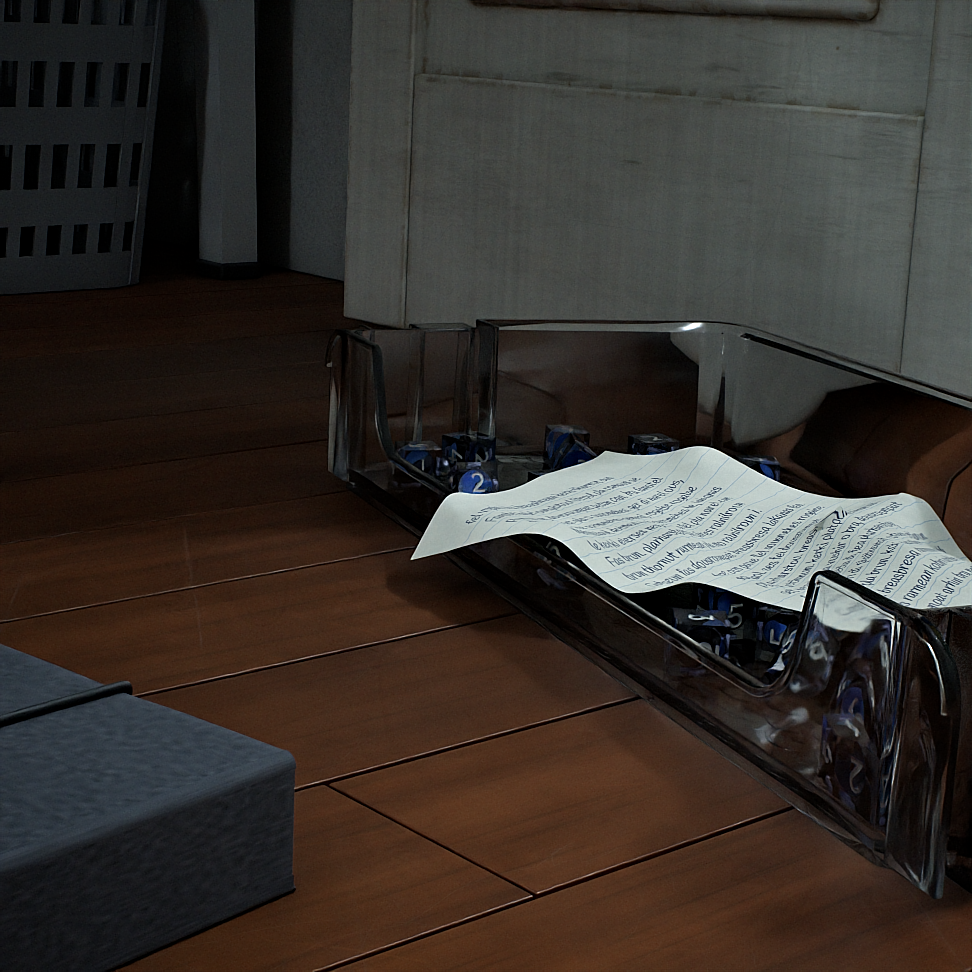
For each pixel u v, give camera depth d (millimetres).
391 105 1126
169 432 918
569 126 1028
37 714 460
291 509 792
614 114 1004
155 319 1230
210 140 1395
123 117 1316
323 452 894
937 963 434
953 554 715
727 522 726
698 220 973
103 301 1292
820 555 681
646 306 1005
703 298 977
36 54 1263
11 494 794
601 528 691
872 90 899
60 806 410
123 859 409
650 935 441
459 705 580
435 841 486
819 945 440
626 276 1012
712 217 966
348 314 1178
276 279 1428
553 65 1042
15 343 1126
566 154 1032
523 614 669
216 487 821
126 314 1245
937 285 876
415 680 599
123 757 438
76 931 402
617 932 442
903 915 457
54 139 1287
